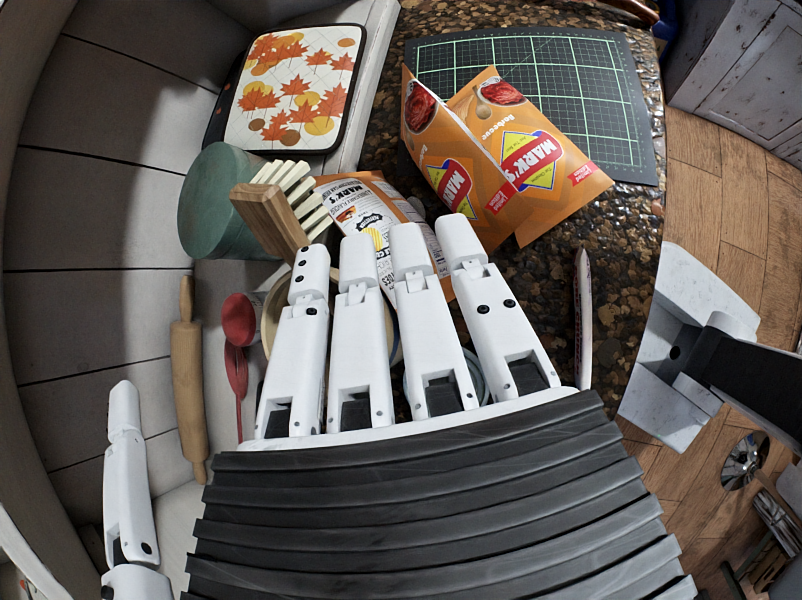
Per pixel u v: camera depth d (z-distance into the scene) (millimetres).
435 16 296
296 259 116
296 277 107
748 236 678
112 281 292
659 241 230
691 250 821
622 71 215
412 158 296
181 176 356
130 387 90
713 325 387
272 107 282
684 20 428
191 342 388
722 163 697
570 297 274
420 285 95
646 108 214
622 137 231
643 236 237
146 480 63
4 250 130
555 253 277
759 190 614
